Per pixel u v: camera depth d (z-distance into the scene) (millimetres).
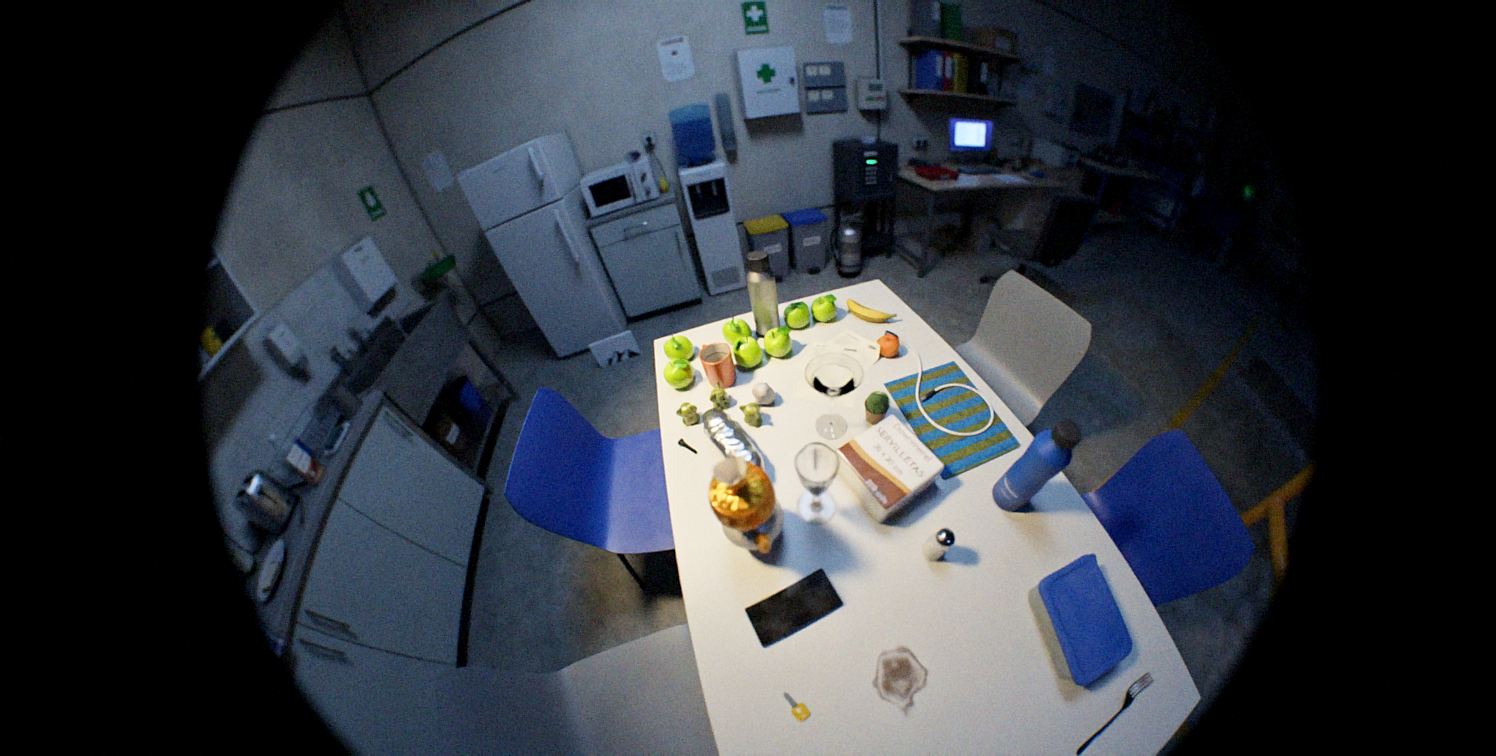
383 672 453
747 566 527
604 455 1045
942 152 2426
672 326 2356
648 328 2386
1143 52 1542
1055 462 382
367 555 621
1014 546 460
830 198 2566
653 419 1757
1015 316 994
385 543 717
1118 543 568
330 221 898
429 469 1064
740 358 845
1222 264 2184
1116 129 2333
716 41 1594
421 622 714
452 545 1045
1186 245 2492
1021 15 1520
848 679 374
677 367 811
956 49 1768
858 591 470
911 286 2332
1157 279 2074
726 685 388
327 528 503
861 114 2116
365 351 1152
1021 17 1533
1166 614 584
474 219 1898
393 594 657
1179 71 1588
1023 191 2129
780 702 362
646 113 1824
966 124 2041
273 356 583
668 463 700
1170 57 1479
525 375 2220
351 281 1042
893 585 466
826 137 2205
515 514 1402
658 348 994
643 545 848
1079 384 1471
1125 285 2058
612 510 930
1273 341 1152
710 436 685
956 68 1738
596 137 1837
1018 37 1673
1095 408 1342
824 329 951
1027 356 976
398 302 1450
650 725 509
